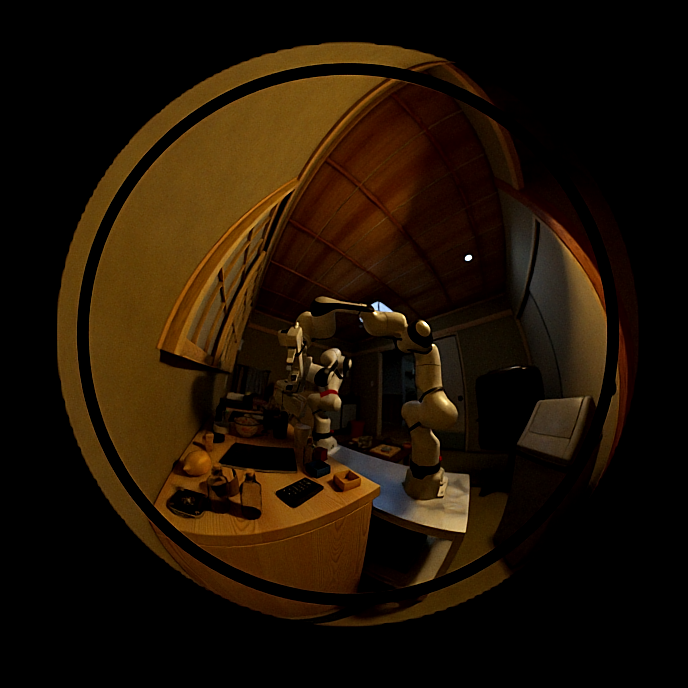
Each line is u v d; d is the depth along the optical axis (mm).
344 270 1569
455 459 1173
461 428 1498
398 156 502
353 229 1084
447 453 1385
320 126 191
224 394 1082
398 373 3903
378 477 469
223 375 870
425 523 178
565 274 242
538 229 317
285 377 2579
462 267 1274
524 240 511
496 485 446
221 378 800
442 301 1918
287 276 1670
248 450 335
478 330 1704
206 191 92
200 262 180
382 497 331
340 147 481
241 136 61
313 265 1506
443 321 2216
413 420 464
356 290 1899
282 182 348
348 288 1870
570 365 296
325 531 137
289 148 192
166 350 131
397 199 793
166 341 134
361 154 521
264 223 555
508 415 580
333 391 884
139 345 75
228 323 616
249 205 251
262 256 828
